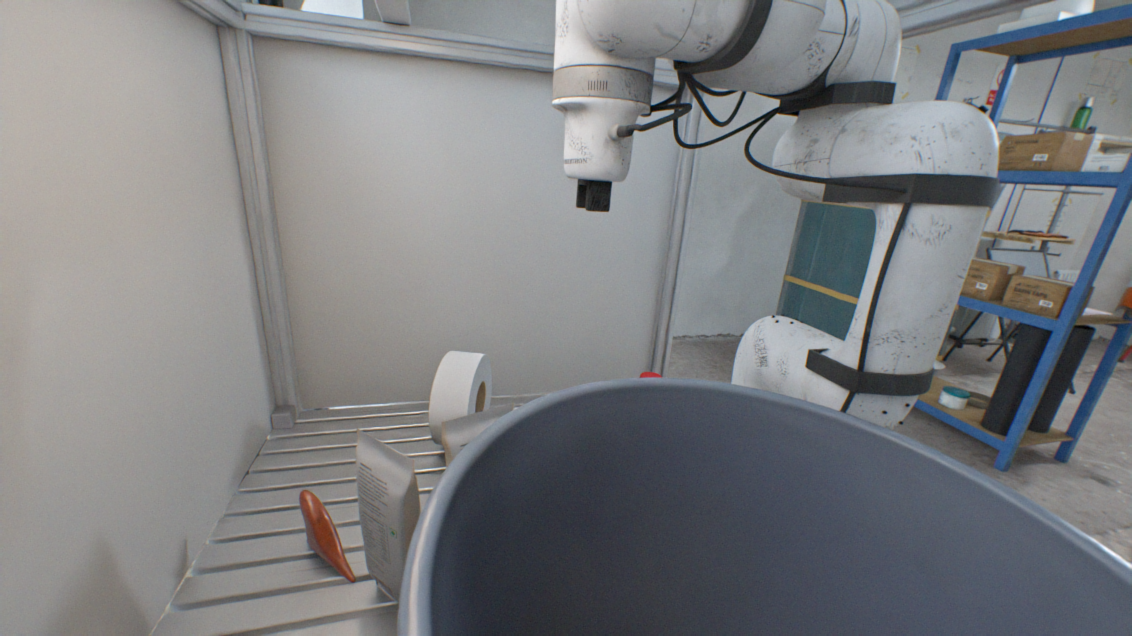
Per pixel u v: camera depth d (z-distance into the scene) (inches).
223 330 21.88
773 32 11.41
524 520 11.32
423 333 30.77
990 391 108.78
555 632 13.02
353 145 26.09
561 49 12.87
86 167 13.47
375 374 30.84
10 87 11.10
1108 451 85.82
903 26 16.15
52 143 12.29
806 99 15.57
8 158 11.00
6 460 10.76
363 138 26.10
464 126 27.26
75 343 12.90
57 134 12.46
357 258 28.13
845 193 14.16
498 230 29.81
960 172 11.90
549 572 12.50
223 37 22.15
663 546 14.09
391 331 30.17
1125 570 7.43
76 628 12.68
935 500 10.23
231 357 22.66
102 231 14.06
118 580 14.37
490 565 10.03
